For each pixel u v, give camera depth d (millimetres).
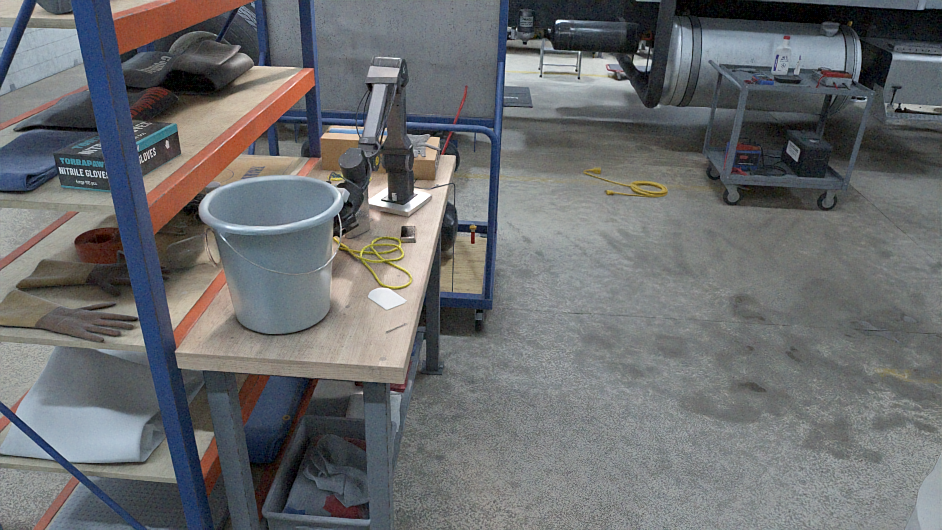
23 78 6634
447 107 3374
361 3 3172
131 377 1858
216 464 1704
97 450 1656
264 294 1406
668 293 3495
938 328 3278
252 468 2190
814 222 4345
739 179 4412
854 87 4309
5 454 1670
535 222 4202
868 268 3810
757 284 3607
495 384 2803
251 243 1340
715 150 4913
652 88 4983
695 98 5080
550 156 5275
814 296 3515
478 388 2777
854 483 2370
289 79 2215
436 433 2537
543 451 2472
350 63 3304
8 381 2706
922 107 7073
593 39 5266
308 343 1450
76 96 1864
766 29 4917
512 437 2531
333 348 1437
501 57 3208
